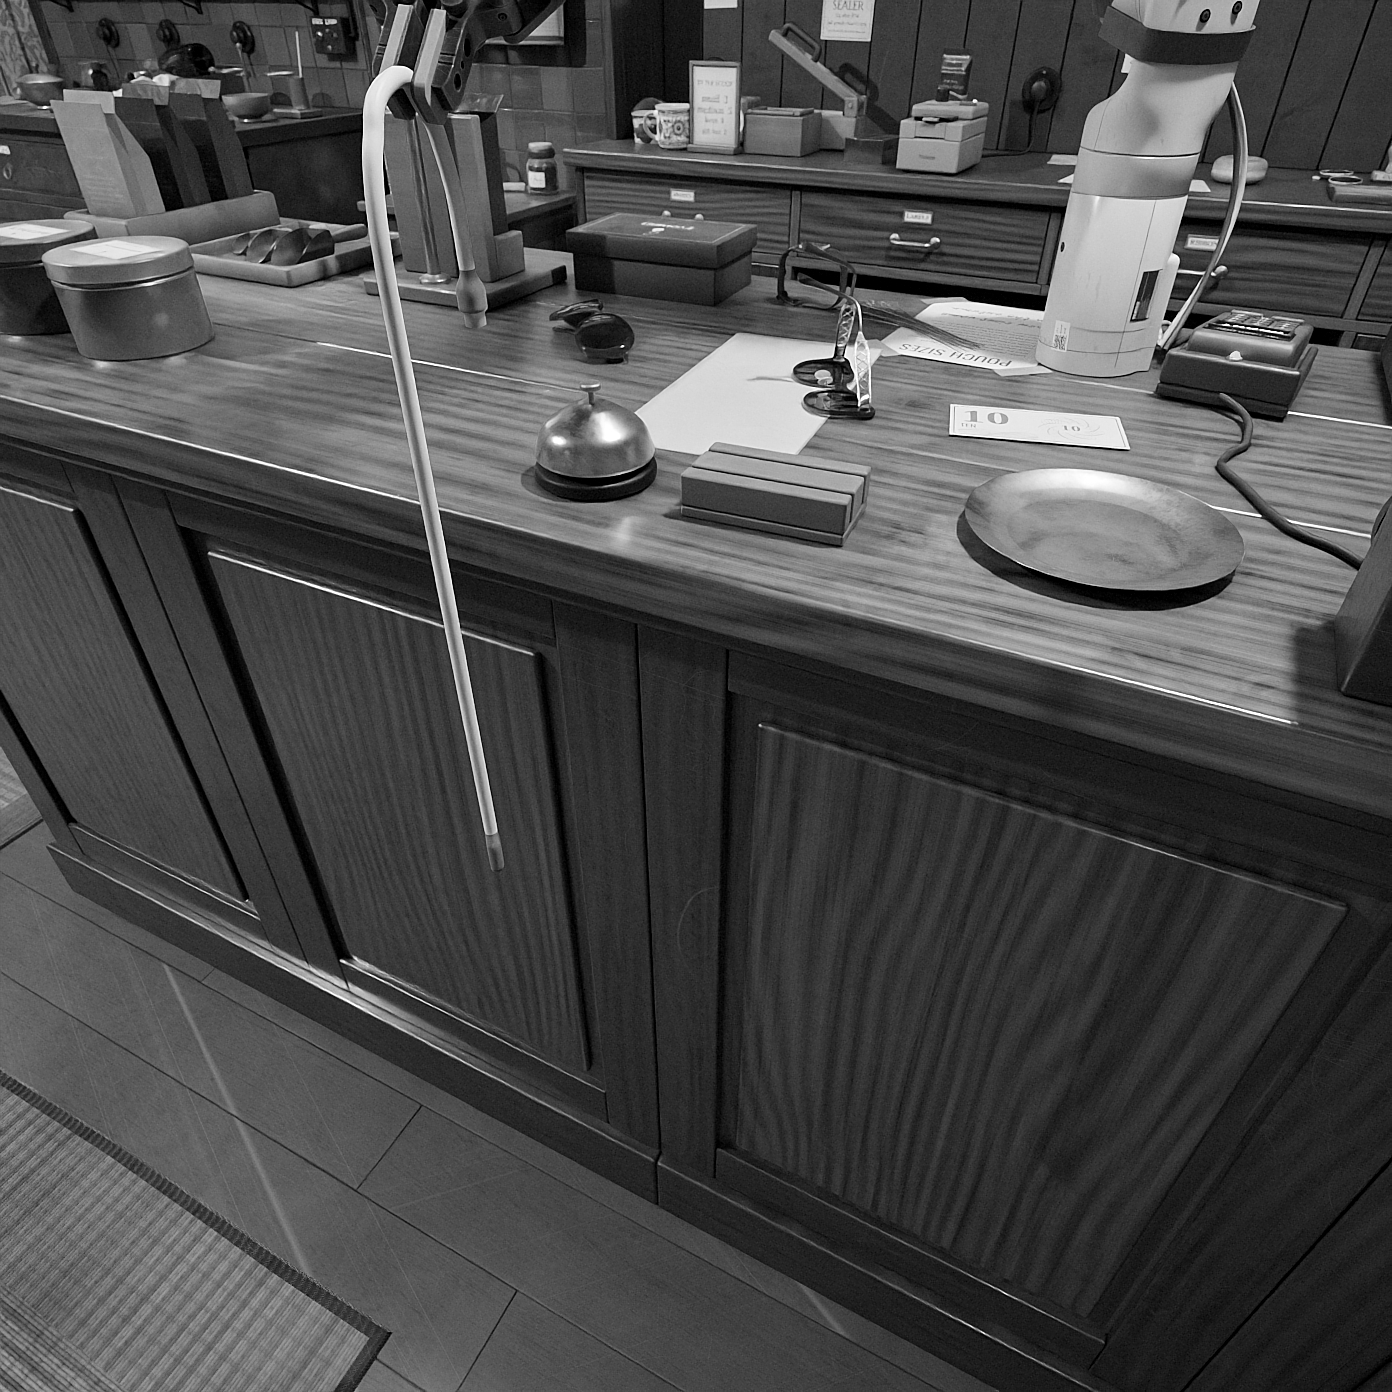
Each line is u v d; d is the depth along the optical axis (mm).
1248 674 473
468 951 1043
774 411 764
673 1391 998
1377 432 730
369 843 1011
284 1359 1017
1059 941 632
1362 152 1854
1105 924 606
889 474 667
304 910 1183
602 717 718
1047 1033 687
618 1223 1134
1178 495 614
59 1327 1041
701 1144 1032
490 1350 1028
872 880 683
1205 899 561
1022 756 562
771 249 2083
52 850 1478
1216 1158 688
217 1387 997
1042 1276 867
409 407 417
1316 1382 760
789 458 615
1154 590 515
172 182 1224
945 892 656
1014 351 890
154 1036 1336
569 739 751
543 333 938
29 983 1407
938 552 575
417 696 821
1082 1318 889
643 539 588
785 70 2242
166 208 1254
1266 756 455
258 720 991
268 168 2558
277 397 792
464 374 839
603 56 2432
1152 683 467
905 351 890
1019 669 491
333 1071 1293
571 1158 1188
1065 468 644
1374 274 1634
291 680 903
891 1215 933
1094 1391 908
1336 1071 582
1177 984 606
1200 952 584
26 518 968
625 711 702
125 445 751
